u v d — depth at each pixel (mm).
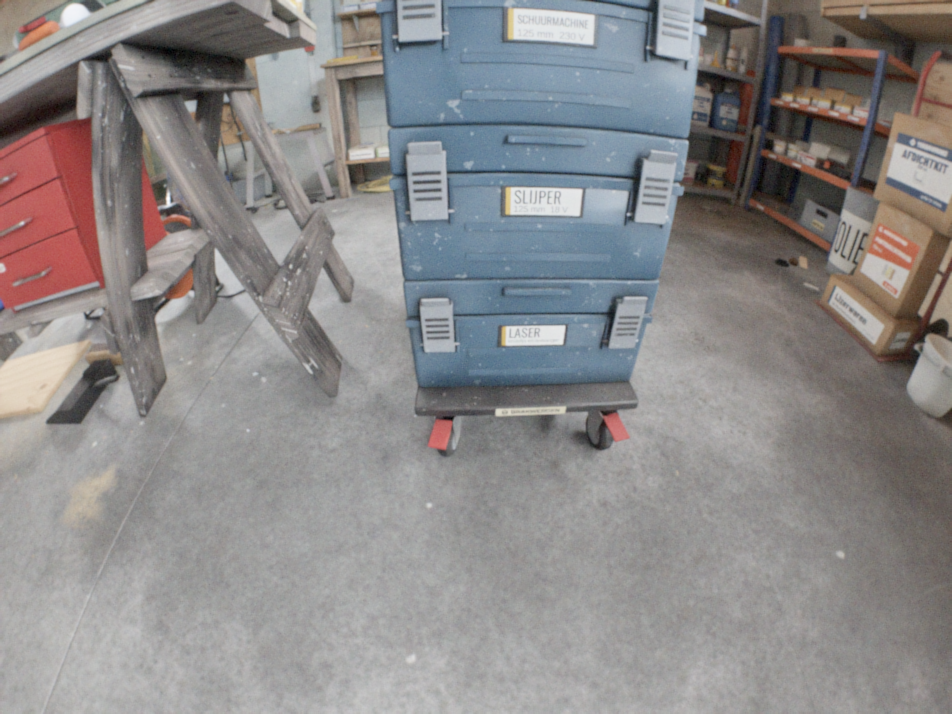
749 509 568
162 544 504
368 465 688
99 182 447
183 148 511
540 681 387
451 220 485
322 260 997
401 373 904
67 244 546
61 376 839
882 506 500
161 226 885
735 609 428
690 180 2319
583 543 556
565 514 602
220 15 392
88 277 604
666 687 356
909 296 790
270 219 2027
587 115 407
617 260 526
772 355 935
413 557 542
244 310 1165
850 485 561
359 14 1898
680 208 2142
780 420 735
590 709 349
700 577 483
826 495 557
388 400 830
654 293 559
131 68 358
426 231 497
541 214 483
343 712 344
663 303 1168
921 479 518
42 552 412
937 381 628
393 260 1441
